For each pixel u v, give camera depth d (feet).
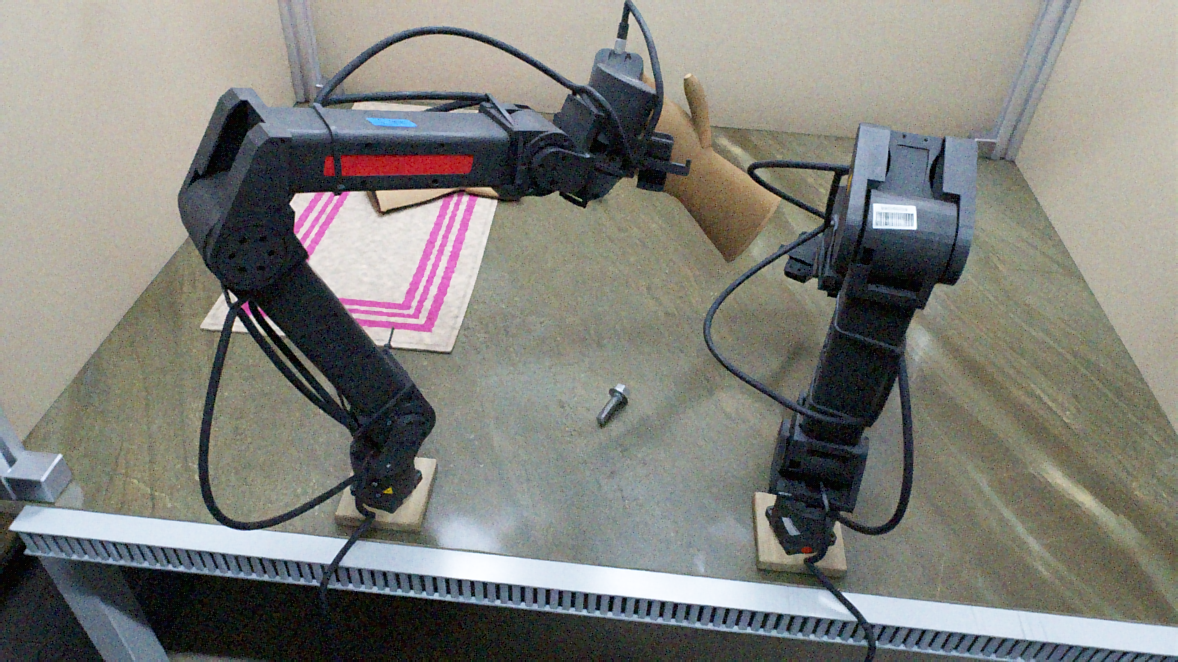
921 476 3.074
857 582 2.722
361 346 2.349
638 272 3.954
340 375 2.380
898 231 1.915
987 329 3.739
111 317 3.477
